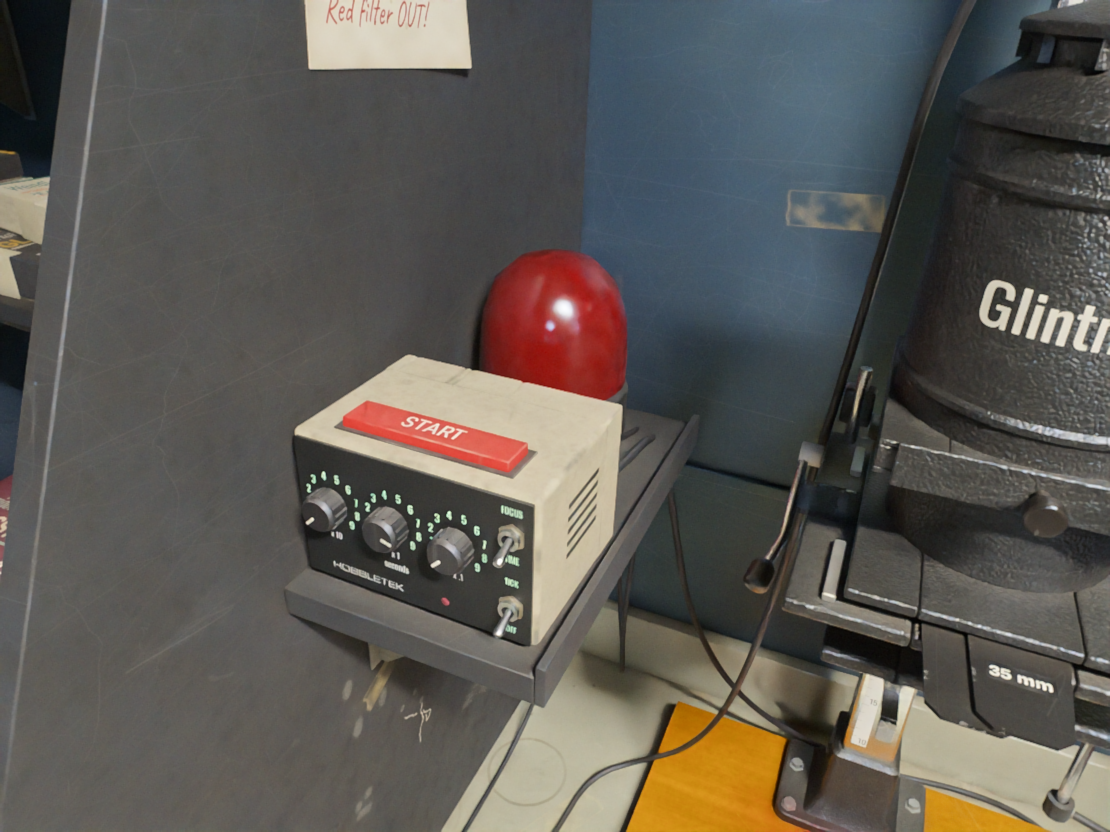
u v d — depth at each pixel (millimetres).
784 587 868
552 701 936
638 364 826
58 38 954
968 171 323
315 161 418
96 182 308
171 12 322
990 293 322
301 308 433
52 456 316
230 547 422
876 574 375
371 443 423
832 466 480
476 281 609
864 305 456
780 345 757
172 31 324
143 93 318
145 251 335
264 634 465
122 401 341
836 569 389
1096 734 366
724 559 885
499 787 836
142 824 407
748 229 723
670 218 748
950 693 326
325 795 569
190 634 409
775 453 806
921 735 855
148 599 378
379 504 427
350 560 457
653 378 826
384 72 454
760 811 793
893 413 371
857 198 676
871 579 371
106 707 369
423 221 524
